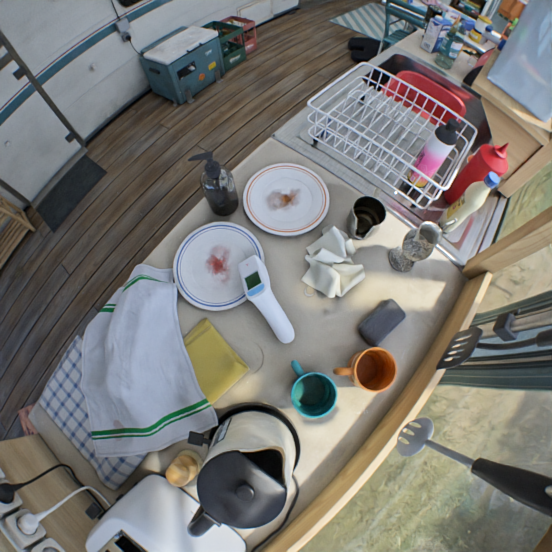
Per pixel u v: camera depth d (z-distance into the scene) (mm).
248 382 544
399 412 469
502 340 425
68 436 505
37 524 268
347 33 2168
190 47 1504
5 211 1318
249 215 622
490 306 1878
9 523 235
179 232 634
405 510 1505
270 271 603
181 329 575
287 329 536
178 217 1599
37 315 1460
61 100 1391
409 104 946
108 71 1525
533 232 347
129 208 1632
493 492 1429
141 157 1743
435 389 1759
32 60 1013
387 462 1600
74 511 400
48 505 359
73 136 1672
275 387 540
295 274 600
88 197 1675
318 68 1967
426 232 515
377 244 614
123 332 511
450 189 616
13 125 1201
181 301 590
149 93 1950
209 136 1764
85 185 1699
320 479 486
